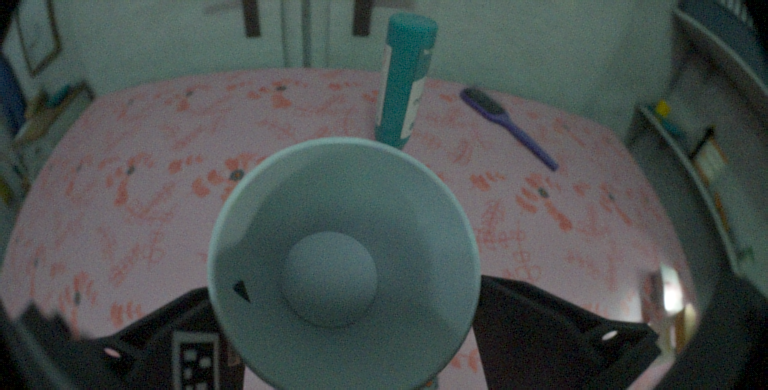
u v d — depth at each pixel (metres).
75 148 0.235
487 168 0.314
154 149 0.263
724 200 0.247
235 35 0.463
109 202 0.195
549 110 0.485
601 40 0.441
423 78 0.183
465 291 0.069
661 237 0.278
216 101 0.346
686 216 0.463
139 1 0.293
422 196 0.086
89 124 0.284
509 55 0.537
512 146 0.357
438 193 0.079
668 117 0.548
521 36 0.489
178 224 0.204
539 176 0.321
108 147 0.252
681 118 0.470
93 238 0.159
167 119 0.308
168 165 0.250
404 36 0.150
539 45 0.501
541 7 0.415
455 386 0.150
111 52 0.363
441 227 0.084
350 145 0.075
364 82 0.420
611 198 0.321
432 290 0.086
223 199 0.233
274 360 0.052
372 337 0.094
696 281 0.342
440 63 0.569
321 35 0.511
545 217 0.272
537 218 0.270
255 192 0.066
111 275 0.145
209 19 0.412
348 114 0.350
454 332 0.062
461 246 0.076
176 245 0.190
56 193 0.166
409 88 0.183
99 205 0.187
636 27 0.379
